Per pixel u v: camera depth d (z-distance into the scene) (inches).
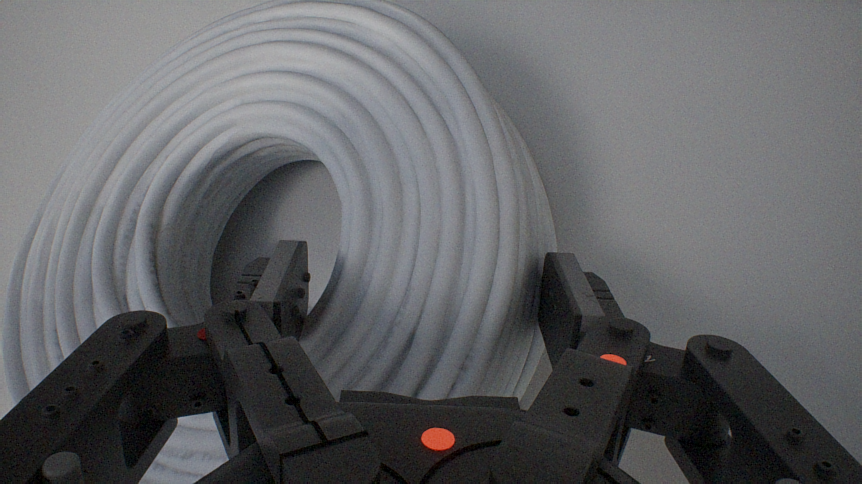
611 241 8.23
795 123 7.88
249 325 5.25
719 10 8.61
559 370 4.54
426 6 10.26
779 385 4.86
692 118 8.33
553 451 3.64
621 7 9.11
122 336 4.93
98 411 4.30
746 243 7.68
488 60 9.59
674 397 5.29
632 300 7.94
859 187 7.44
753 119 8.06
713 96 8.31
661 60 8.69
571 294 6.11
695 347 5.29
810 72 7.99
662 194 8.18
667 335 7.69
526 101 9.19
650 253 8.03
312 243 9.72
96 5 13.07
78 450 4.11
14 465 3.73
